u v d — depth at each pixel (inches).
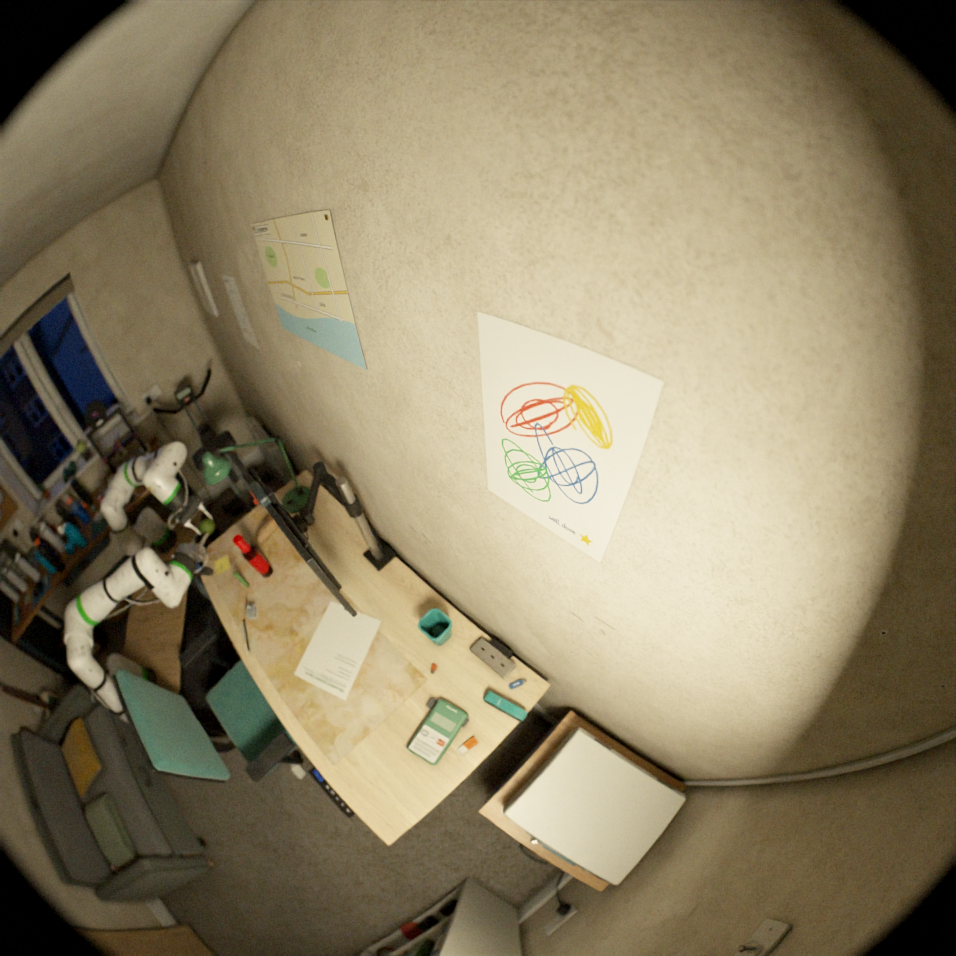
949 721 4.73
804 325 6.75
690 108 4.89
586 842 26.68
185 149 24.48
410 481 32.71
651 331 10.40
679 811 31.27
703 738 24.24
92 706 40.74
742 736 19.75
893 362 5.11
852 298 5.25
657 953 10.00
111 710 28.46
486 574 33.77
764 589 12.55
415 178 11.96
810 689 12.73
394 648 44.12
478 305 14.74
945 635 5.47
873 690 9.28
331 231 17.77
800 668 12.76
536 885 39.33
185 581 39.41
